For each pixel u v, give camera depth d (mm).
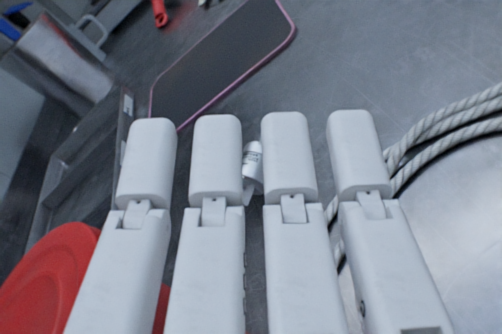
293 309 77
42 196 641
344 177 108
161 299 197
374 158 110
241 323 77
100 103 719
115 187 463
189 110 504
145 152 115
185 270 86
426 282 80
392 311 75
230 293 81
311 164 112
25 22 1008
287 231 94
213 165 111
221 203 106
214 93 486
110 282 84
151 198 108
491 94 236
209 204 106
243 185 330
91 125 709
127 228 102
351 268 95
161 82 627
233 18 585
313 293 80
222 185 107
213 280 83
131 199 108
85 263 172
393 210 99
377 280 81
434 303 76
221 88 481
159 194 107
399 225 94
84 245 183
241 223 100
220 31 588
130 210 106
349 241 97
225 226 97
